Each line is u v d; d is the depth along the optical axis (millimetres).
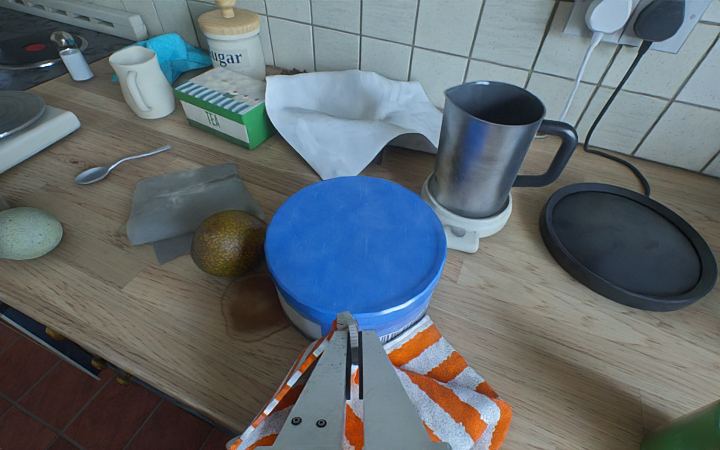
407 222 358
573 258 418
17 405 1103
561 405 324
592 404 326
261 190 504
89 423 1078
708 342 374
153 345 345
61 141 561
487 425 288
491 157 372
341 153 524
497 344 362
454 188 421
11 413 1086
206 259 350
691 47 478
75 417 1088
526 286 412
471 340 363
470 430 278
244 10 671
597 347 364
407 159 570
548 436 306
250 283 397
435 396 297
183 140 578
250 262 372
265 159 553
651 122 556
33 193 479
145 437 1059
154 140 574
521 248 452
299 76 590
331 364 157
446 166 416
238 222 363
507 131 348
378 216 362
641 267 419
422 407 291
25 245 375
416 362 335
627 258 428
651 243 446
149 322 361
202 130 600
